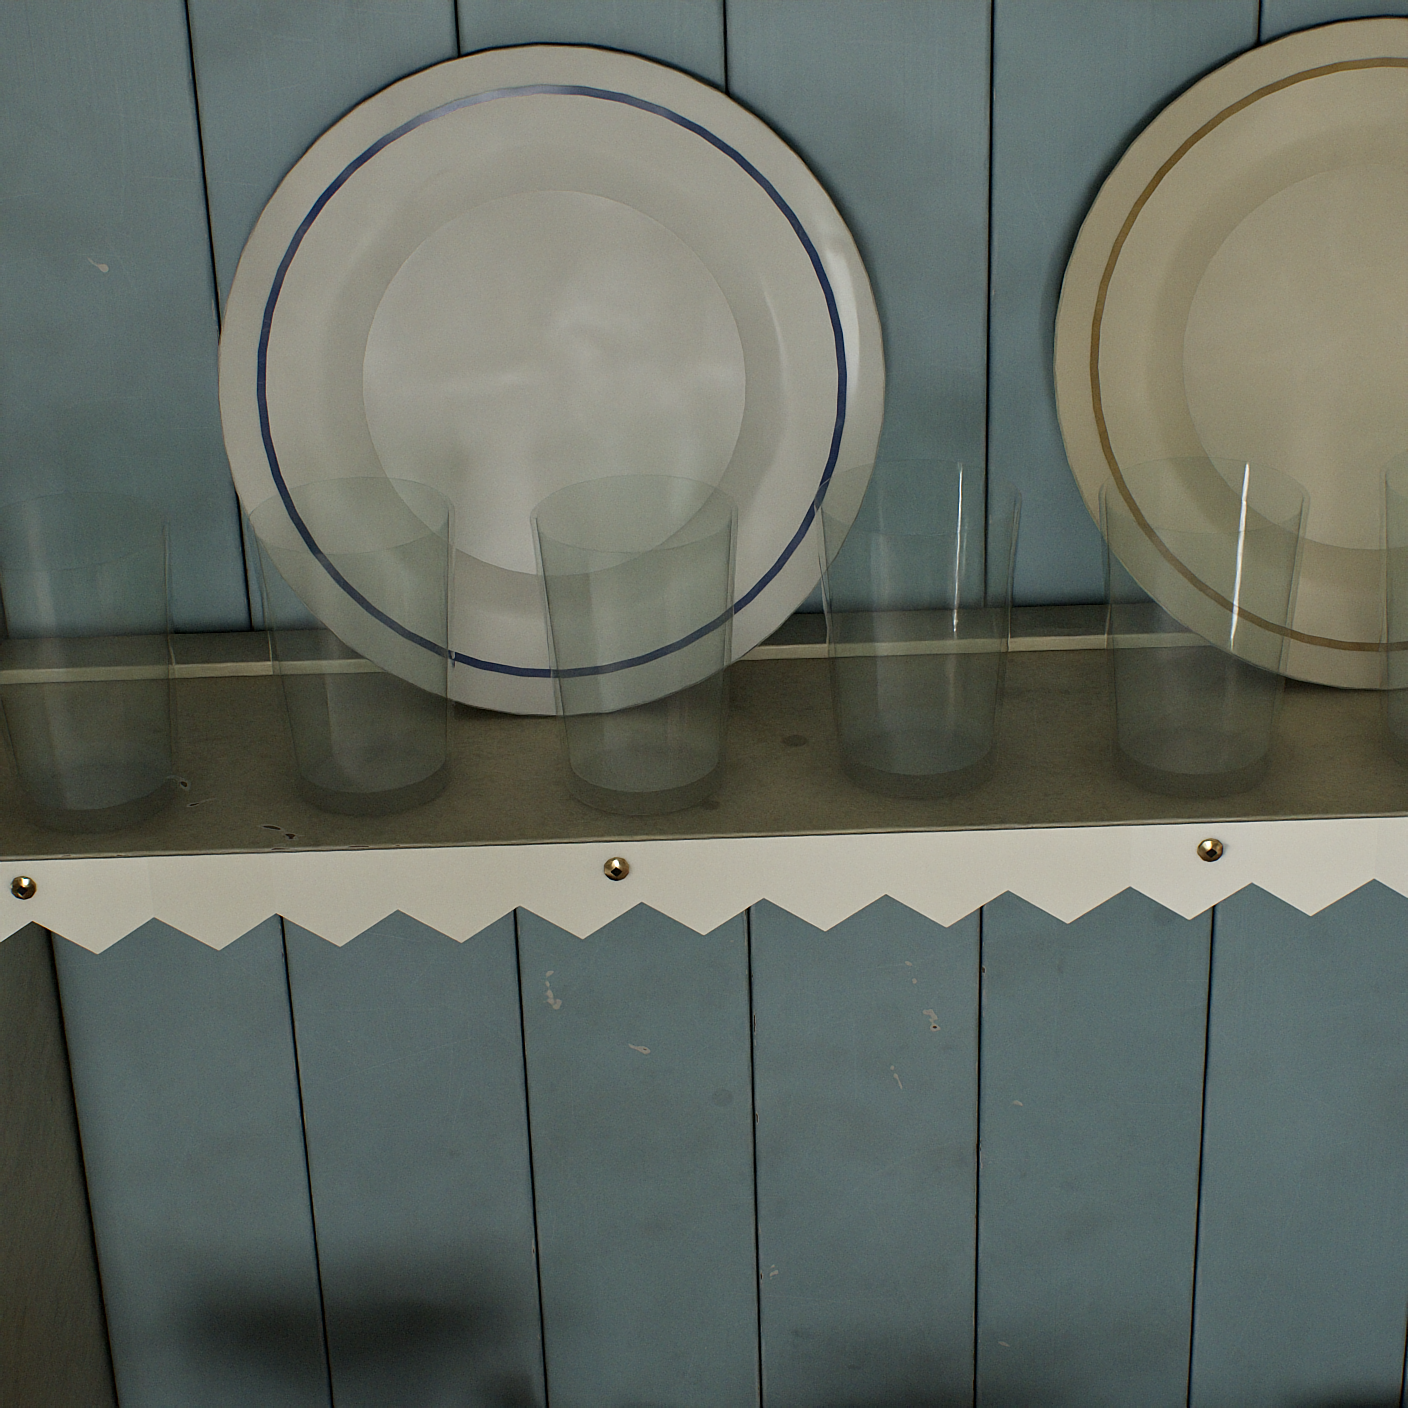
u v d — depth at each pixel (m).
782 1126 1.282
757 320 1.098
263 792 1.053
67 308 1.119
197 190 1.100
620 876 1.018
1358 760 1.050
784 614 1.095
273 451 1.092
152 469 1.148
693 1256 1.311
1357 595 1.103
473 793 1.047
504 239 1.101
